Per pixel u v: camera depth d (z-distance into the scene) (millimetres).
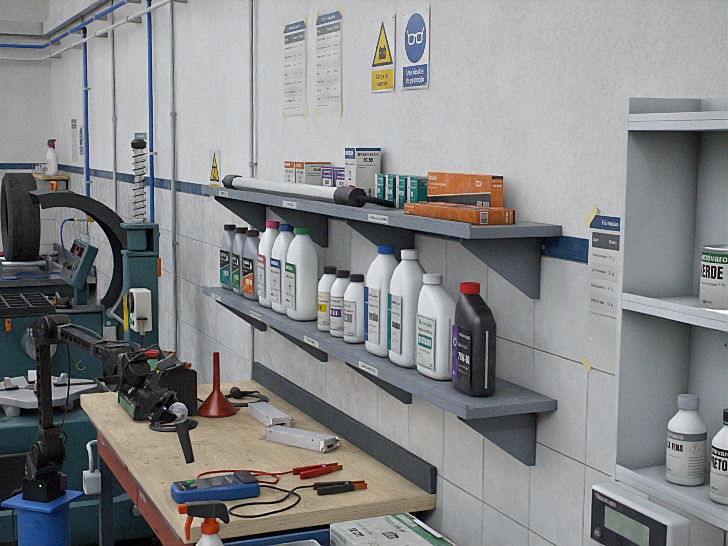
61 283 7070
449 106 2646
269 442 3254
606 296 2093
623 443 1842
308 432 3233
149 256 4659
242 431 3375
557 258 2251
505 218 2227
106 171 6703
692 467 1756
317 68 3422
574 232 2188
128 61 5990
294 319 3243
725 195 1783
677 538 1603
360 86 3128
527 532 2397
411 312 2548
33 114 8653
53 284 7050
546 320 2294
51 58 8613
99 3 6536
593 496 1766
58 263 7922
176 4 4991
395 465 2967
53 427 3302
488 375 2276
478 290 2322
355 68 3156
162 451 3150
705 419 1848
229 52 4273
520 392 2331
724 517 1604
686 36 1863
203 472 2954
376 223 2799
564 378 2242
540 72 2277
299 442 3200
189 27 4801
